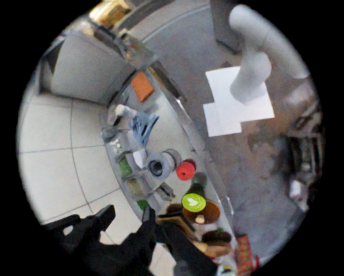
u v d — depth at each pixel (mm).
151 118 389
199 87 1090
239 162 925
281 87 526
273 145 697
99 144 454
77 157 301
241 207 874
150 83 386
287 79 428
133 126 424
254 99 301
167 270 213
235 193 934
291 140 461
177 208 357
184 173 299
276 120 654
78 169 283
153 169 321
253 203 791
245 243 573
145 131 392
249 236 702
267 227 563
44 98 151
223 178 1017
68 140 281
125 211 375
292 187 397
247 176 870
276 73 516
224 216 263
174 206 363
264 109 287
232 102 364
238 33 83
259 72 139
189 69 1121
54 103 219
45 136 162
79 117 377
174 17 1067
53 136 204
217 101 397
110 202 340
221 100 387
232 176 964
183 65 1154
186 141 327
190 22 939
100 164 407
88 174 319
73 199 194
